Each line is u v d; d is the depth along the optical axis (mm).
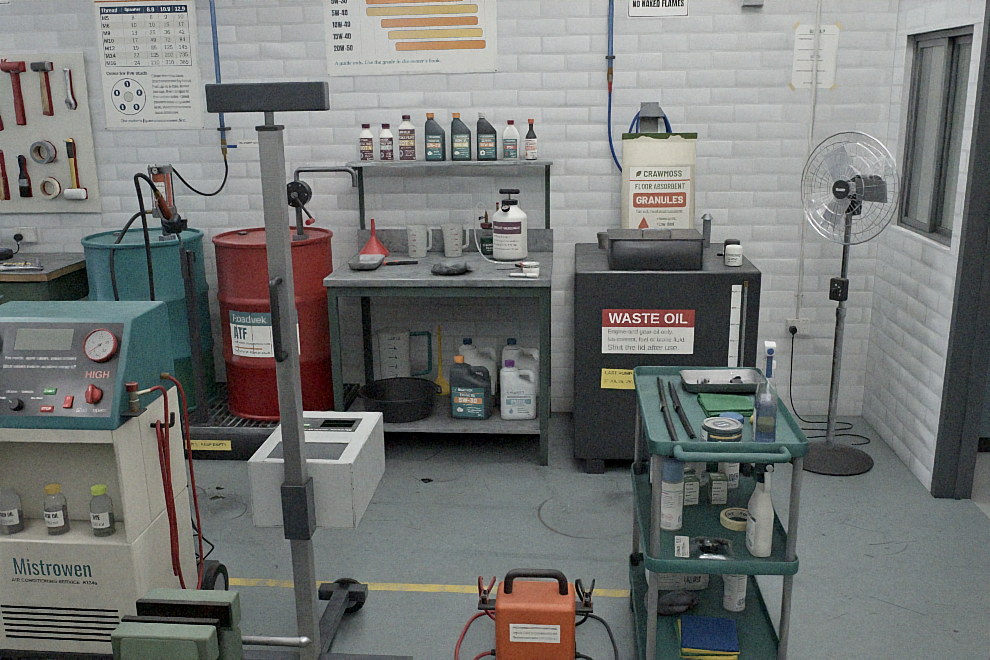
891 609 3083
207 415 4462
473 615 3096
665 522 2611
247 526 3760
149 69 4736
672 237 3972
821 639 2923
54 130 4835
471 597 3207
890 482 4080
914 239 4176
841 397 4902
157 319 2719
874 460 4325
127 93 4778
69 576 2607
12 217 5012
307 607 2598
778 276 4761
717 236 4733
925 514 3767
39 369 2535
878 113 4512
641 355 4064
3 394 2522
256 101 2239
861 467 4205
